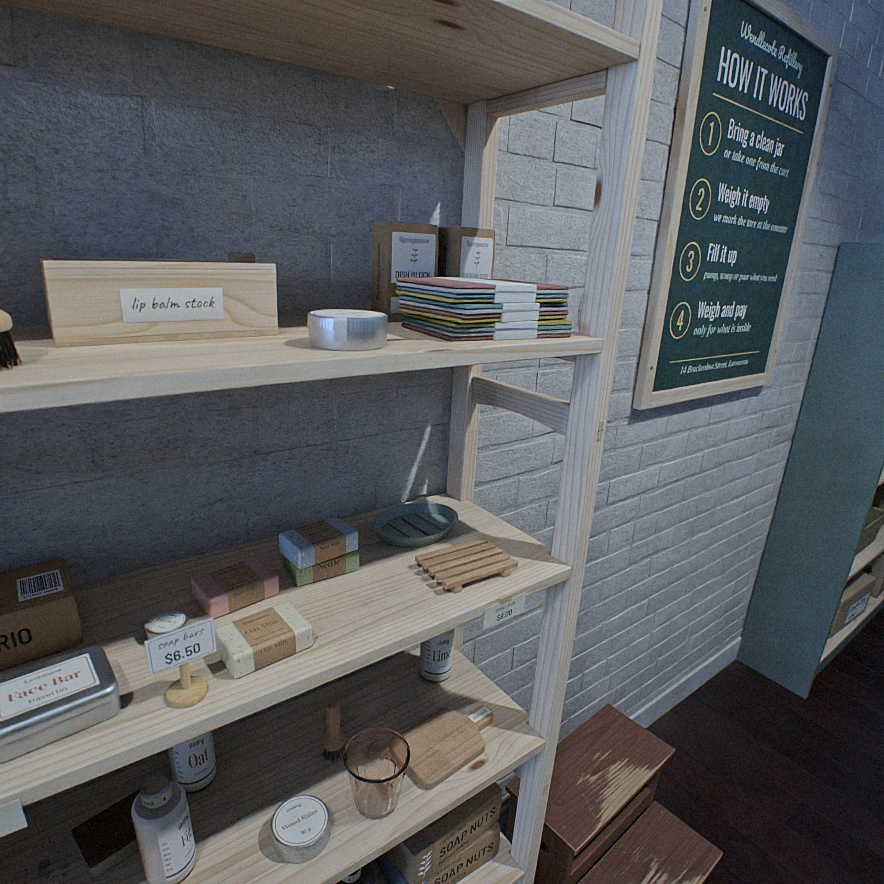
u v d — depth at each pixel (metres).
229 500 0.787
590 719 1.421
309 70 0.685
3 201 0.547
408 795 0.782
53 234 0.580
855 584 2.211
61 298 0.463
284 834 0.687
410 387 0.914
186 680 0.518
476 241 0.761
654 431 1.394
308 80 0.687
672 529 1.601
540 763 0.906
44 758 0.448
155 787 0.620
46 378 0.367
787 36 1.241
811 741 1.853
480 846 0.969
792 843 1.505
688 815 1.585
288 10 0.505
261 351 0.493
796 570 2.008
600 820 1.155
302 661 0.580
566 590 0.800
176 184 0.636
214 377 0.422
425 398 0.938
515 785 1.230
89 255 0.605
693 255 1.253
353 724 0.899
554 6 0.506
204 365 0.427
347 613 0.661
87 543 0.688
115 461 0.681
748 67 1.184
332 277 0.782
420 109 0.786
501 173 0.900
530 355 0.617
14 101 0.529
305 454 0.835
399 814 0.754
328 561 0.719
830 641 2.124
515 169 0.915
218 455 0.759
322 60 0.643
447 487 1.002
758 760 1.775
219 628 0.579
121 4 0.496
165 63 0.594
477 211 0.831
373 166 0.770
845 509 1.848
